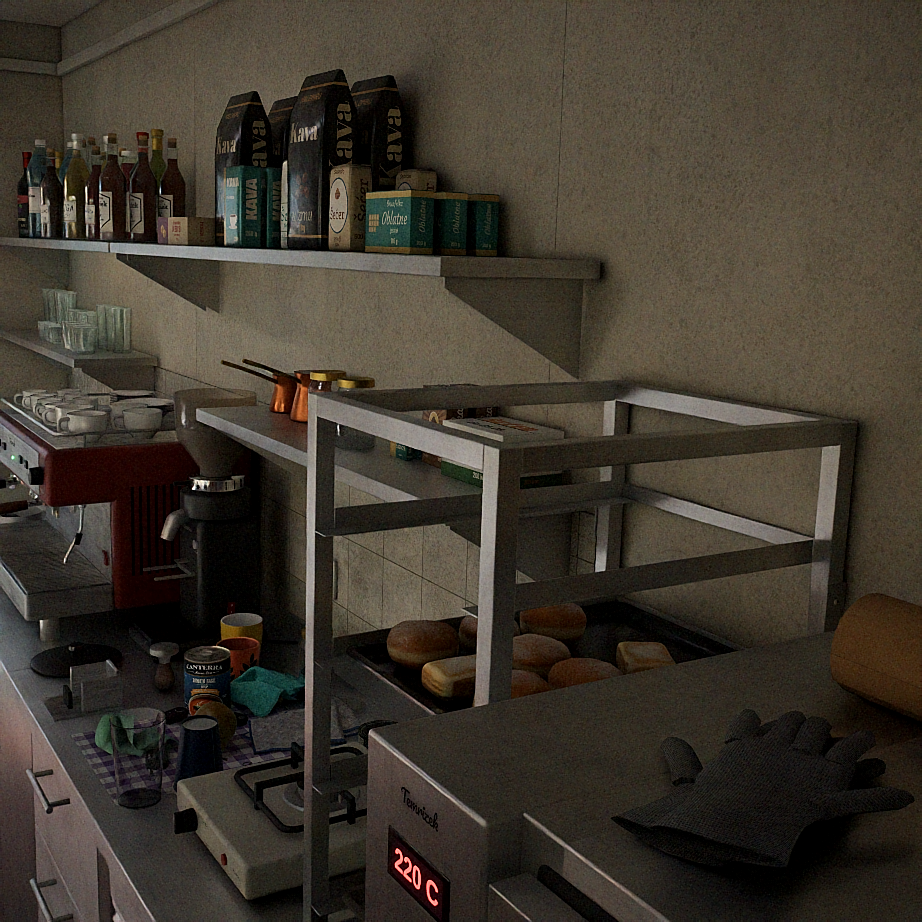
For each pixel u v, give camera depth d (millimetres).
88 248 2938
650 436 1094
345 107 1920
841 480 1243
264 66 2569
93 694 2173
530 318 1589
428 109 1975
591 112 1601
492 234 1771
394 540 2168
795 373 1317
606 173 1581
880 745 893
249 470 2698
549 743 877
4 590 2693
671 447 1105
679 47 1444
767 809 722
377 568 2236
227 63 2759
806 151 1283
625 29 1529
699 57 1416
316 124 1918
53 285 4246
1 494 3984
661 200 1490
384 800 876
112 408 2708
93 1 3649
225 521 2481
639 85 1512
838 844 739
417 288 2047
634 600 1589
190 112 3004
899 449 1204
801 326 1306
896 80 1179
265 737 2063
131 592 2594
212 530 2463
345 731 2113
